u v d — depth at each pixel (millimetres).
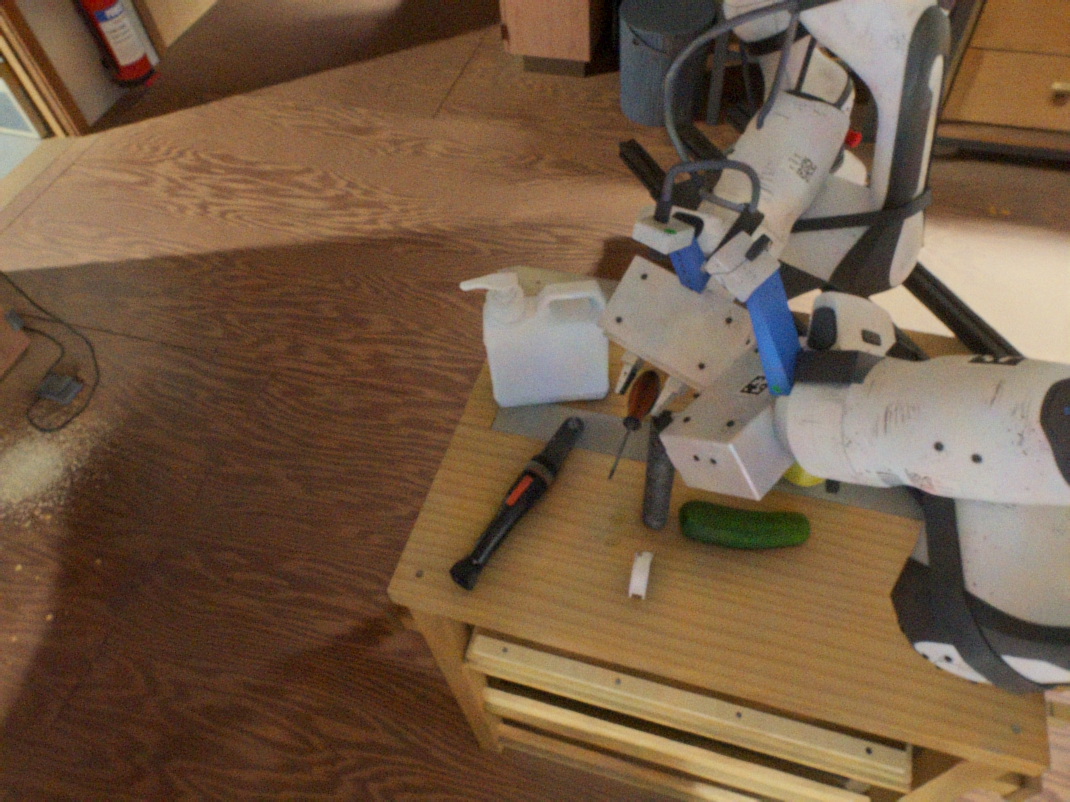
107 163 2808
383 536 1828
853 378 491
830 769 983
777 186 681
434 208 2542
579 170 2615
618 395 1039
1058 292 2156
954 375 448
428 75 3031
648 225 609
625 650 833
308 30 3304
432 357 2154
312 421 2046
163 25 3221
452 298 2288
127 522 1895
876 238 700
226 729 1585
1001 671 454
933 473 455
